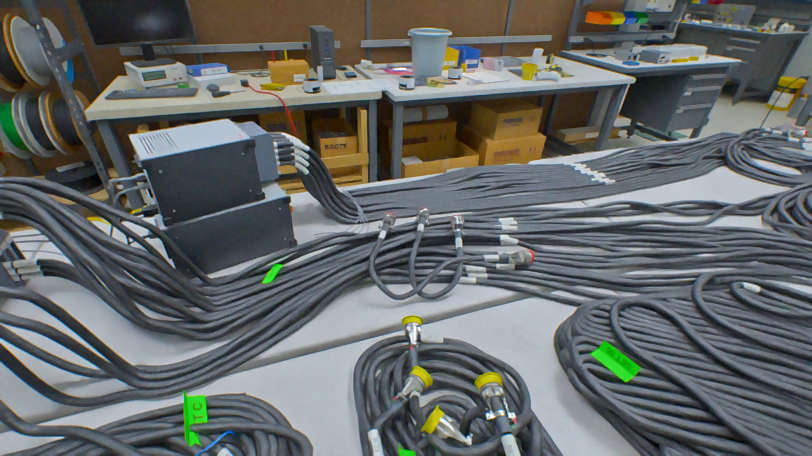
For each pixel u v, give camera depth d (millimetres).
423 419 637
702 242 1222
